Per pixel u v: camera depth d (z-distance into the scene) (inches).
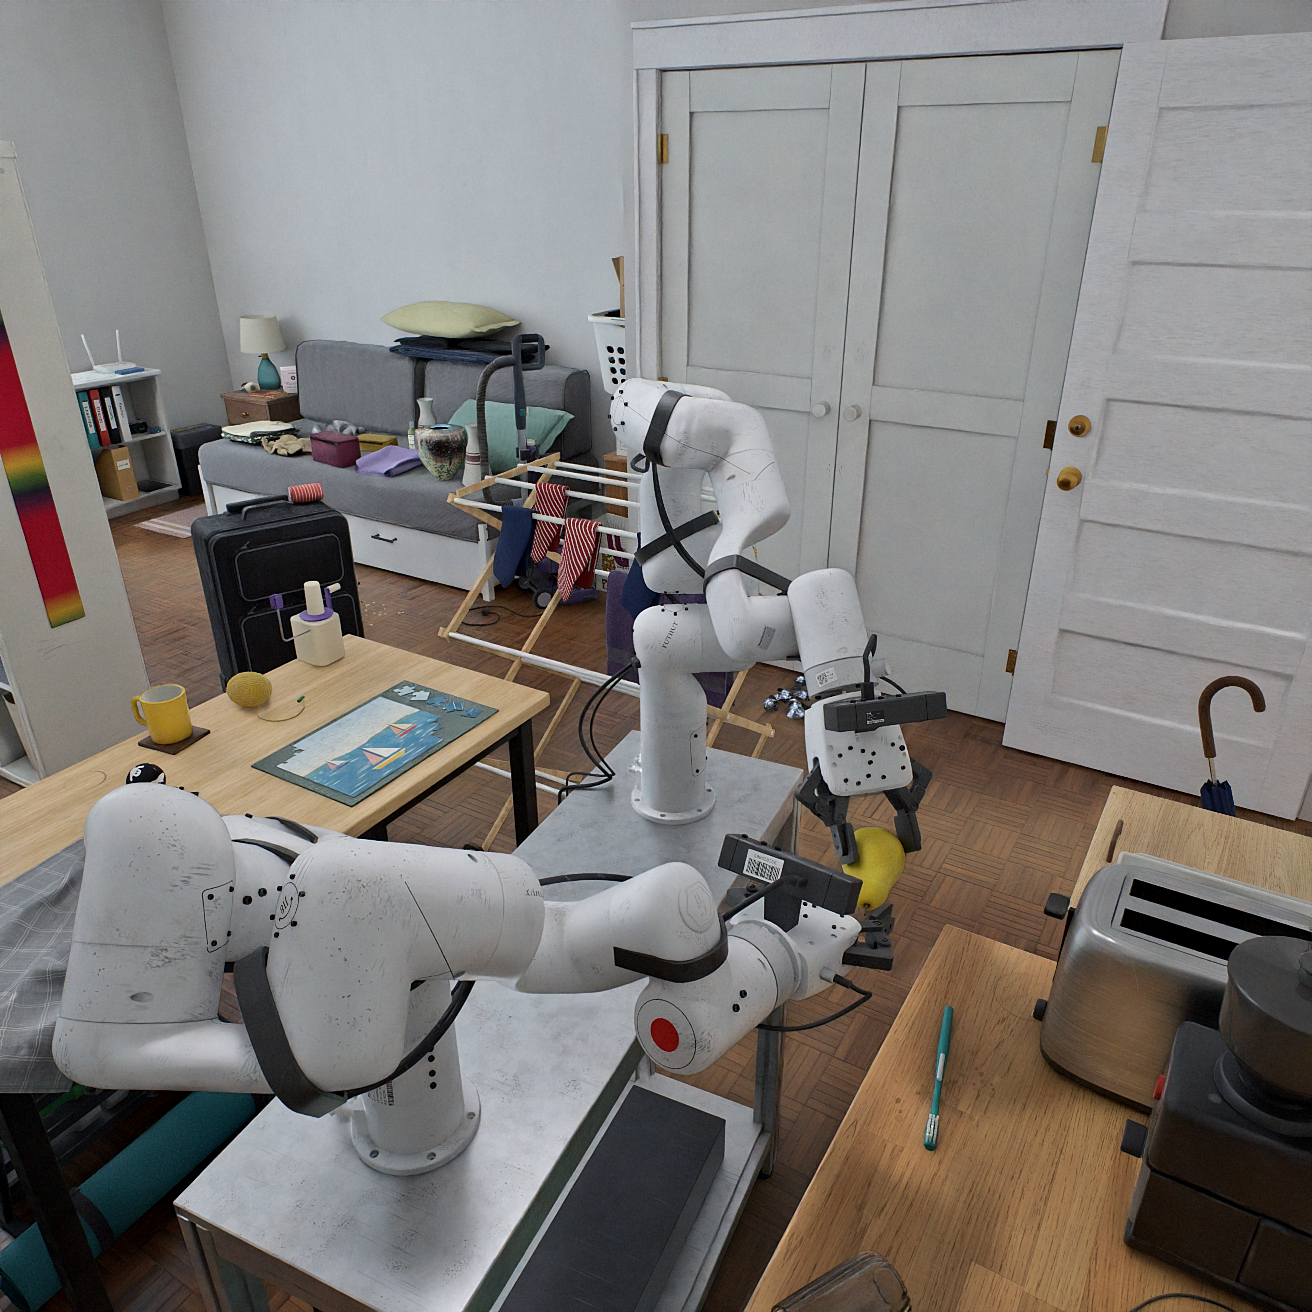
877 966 35.31
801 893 33.85
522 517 92.06
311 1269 35.01
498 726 82.50
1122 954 39.41
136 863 23.18
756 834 57.32
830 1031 91.79
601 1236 63.98
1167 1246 35.26
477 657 160.75
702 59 126.62
